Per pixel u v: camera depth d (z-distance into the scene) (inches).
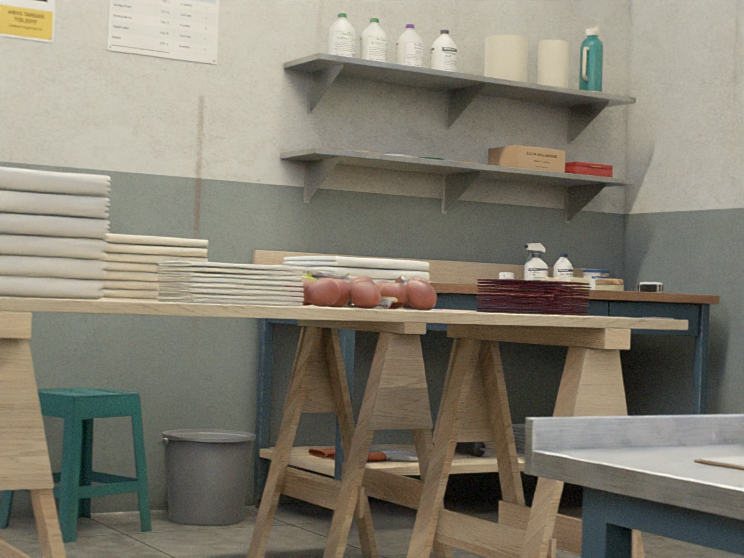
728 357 212.72
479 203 219.46
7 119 180.37
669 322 116.76
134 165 189.47
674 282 223.73
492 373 131.13
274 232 200.62
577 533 123.83
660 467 54.71
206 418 195.20
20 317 88.03
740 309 210.96
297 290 107.49
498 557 119.10
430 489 128.24
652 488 52.89
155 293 133.01
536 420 59.59
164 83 191.69
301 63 196.31
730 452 61.65
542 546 112.84
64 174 95.72
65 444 166.60
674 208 224.45
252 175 198.76
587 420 61.06
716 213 216.19
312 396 158.90
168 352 192.17
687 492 51.25
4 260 93.70
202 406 194.88
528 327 122.18
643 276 230.20
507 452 131.72
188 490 180.00
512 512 132.34
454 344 131.27
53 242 95.16
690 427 64.26
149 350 190.72
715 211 216.40
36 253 94.85
